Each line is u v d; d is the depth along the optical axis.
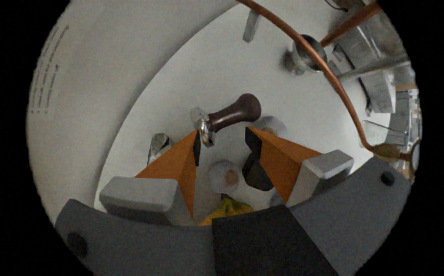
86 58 0.061
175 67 0.174
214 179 0.142
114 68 0.109
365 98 0.182
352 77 0.131
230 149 0.182
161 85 0.175
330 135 0.184
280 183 0.051
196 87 0.176
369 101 0.173
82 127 0.104
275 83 0.178
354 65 0.159
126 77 0.140
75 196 0.113
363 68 0.099
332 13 0.166
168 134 0.179
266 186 0.146
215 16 0.186
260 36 0.172
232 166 0.153
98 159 0.176
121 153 0.180
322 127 0.183
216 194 0.186
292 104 0.180
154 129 0.179
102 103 0.124
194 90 0.176
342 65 0.176
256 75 0.176
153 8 0.087
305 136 0.183
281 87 0.178
